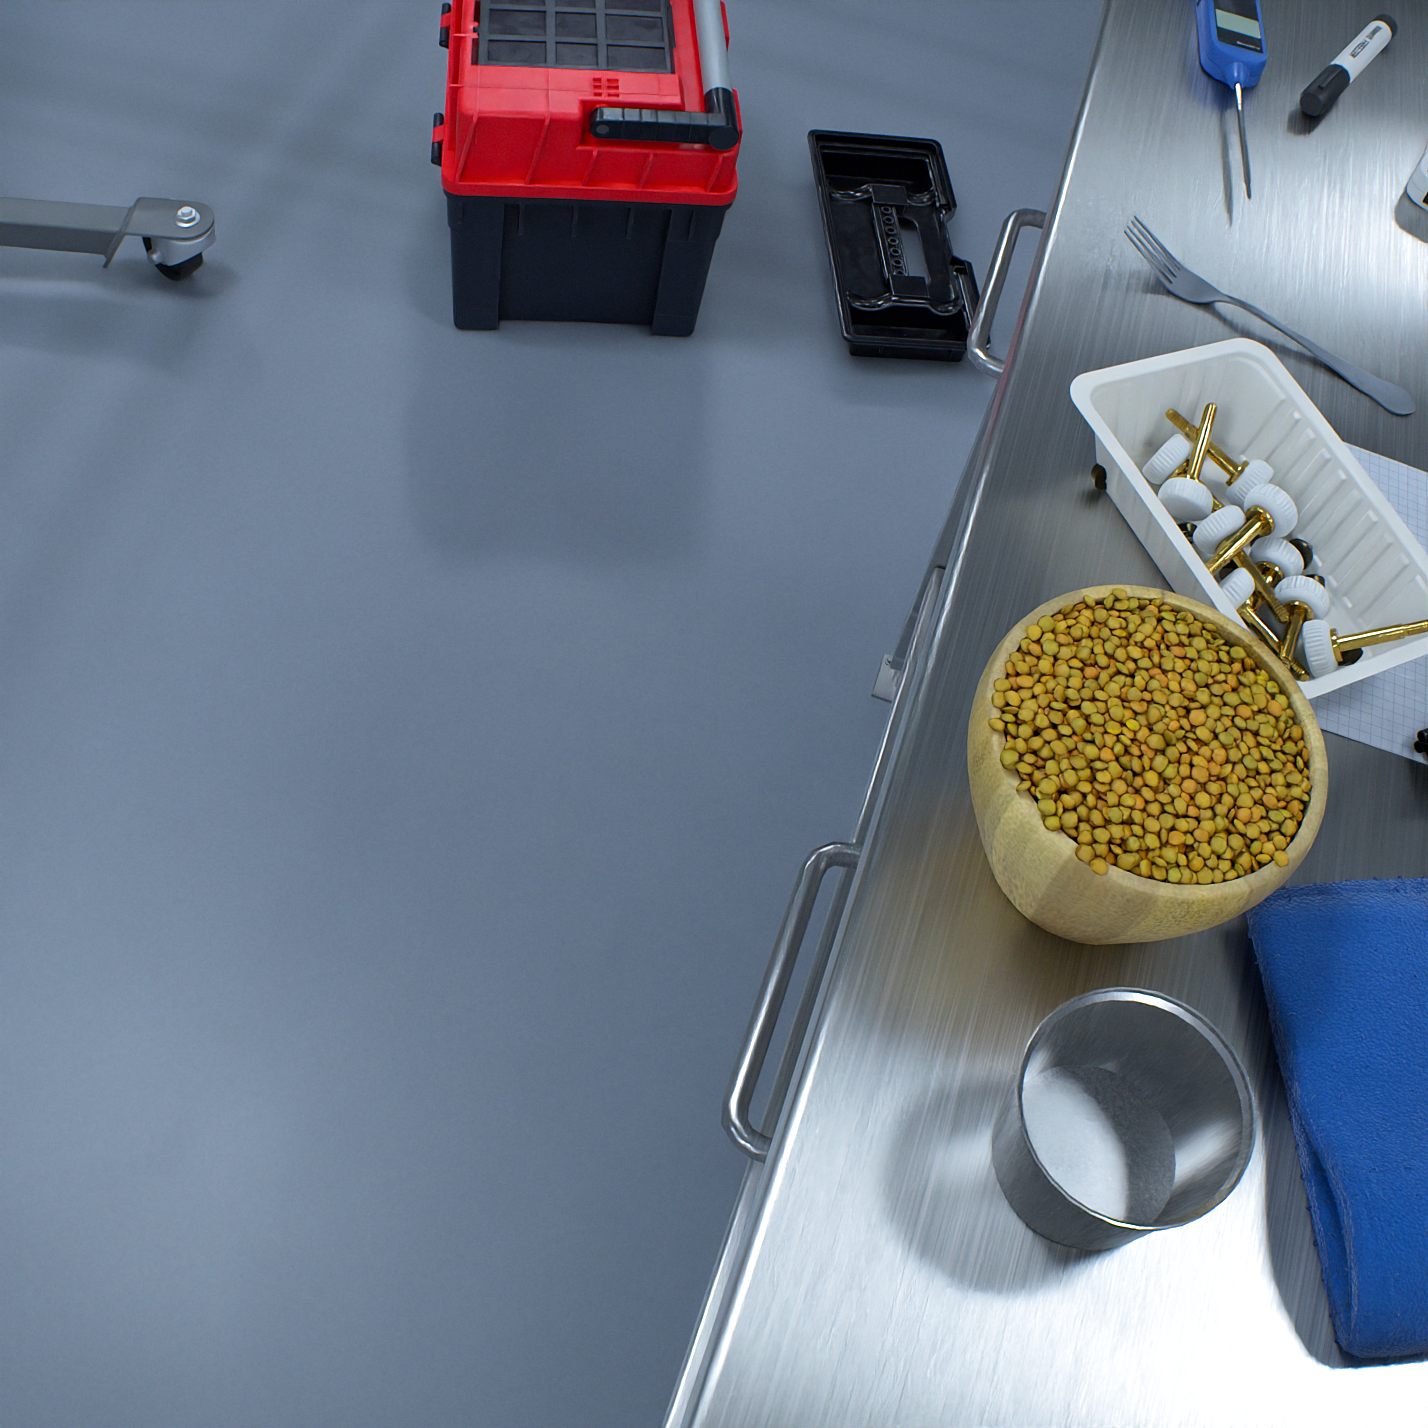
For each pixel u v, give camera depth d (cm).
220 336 185.5
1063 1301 51.8
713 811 161.5
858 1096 54.8
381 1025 145.6
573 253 183.0
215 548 169.9
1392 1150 52.8
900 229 209.9
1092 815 51.3
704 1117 145.2
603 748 163.5
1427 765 65.2
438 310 191.7
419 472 178.5
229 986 145.4
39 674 159.3
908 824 60.5
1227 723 54.0
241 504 173.3
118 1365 126.6
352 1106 141.3
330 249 195.0
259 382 182.5
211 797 155.0
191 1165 136.5
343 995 146.6
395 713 162.5
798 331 197.3
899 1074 55.4
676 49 175.4
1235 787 52.6
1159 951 59.1
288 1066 142.4
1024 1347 50.9
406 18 221.7
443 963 149.5
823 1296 51.0
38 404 177.1
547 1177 140.5
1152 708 53.0
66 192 195.6
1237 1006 58.3
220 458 176.2
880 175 214.2
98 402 178.3
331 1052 143.6
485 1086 144.0
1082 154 83.0
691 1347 113.3
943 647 64.9
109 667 160.8
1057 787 51.6
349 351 186.6
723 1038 149.3
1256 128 87.0
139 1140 136.9
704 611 173.7
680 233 178.6
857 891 59.1
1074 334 75.4
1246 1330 51.9
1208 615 56.7
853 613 176.1
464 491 177.9
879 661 173.3
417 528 174.6
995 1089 55.5
